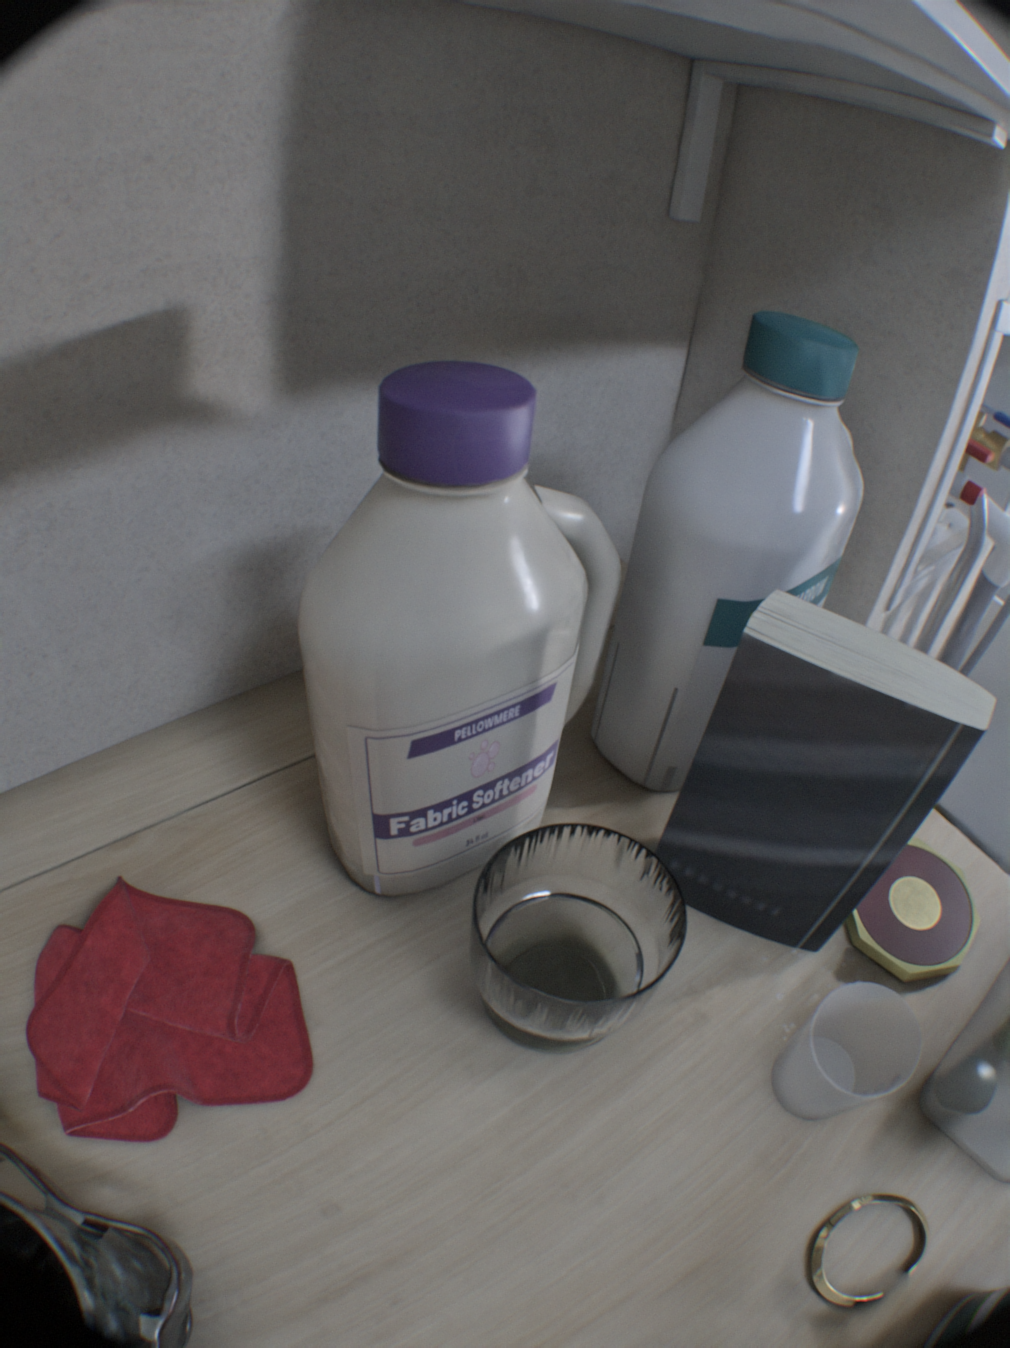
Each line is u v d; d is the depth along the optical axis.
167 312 0.287
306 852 0.377
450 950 0.345
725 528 0.317
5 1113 0.221
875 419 0.429
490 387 0.236
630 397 0.529
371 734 0.275
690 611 0.349
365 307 0.355
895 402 0.412
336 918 0.350
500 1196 0.250
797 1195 0.251
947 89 0.211
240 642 0.439
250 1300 0.189
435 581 0.249
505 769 0.332
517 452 0.239
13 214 0.201
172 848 0.363
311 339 0.348
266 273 0.307
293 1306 0.192
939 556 0.543
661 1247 0.233
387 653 0.252
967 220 0.311
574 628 0.306
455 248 0.364
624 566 0.619
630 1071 0.303
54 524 0.310
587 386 0.495
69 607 0.342
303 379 0.360
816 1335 0.189
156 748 0.414
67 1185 0.205
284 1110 0.267
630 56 0.327
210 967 0.303
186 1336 0.160
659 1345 0.192
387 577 0.247
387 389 0.227
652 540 0.349
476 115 0.310
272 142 0.260
